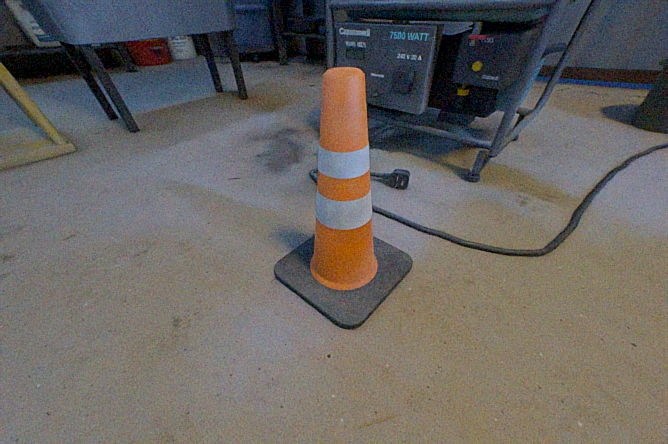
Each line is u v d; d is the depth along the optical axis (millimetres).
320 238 577
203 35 1727
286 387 501
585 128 1297
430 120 1440
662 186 928
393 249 721
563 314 591
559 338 553
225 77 2299
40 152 1211
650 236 758
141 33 1271
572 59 1784
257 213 889
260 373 520
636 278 657
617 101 1535
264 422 461
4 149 1215
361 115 410
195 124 1505
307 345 559
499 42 759
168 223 867
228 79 2244
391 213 841
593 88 1725
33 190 1037
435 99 1082
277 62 2698
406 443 435
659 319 580
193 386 507
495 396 479
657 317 584
